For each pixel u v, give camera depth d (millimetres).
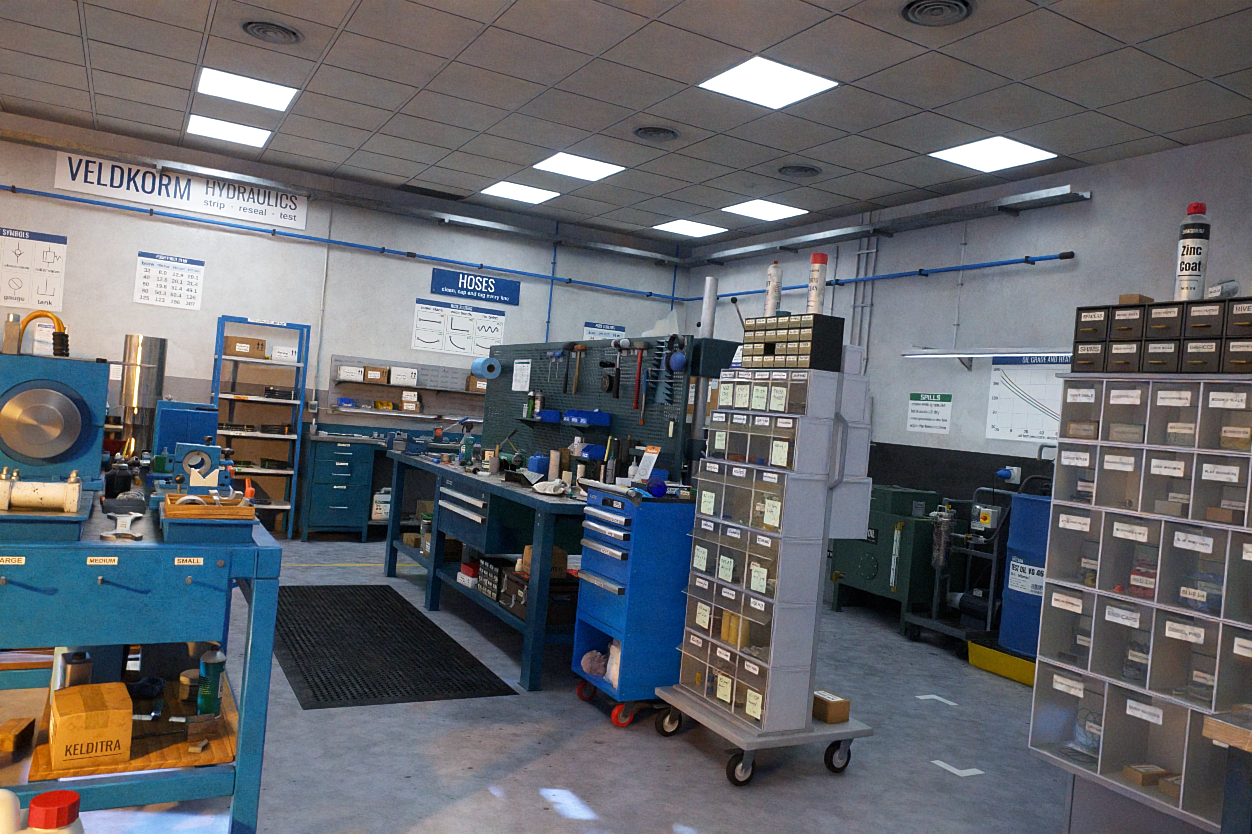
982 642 5603
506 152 6908
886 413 7353
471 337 8966
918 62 4557
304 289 8214
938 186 6744
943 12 3996
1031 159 5900
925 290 7095
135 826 2702
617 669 3967
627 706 3932
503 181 7810
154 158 7409
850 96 5102
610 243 9647
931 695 4867
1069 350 5425
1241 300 2084
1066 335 5996
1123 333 2302
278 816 2846
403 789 3122
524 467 6319
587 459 5220
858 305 7691
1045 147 5658
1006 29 4107
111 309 7507
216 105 6393
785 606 3432
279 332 8130
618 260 9701
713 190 7479
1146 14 3849
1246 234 5072
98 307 7463
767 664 3439
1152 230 5544
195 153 7747
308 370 8262
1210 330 2117
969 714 4591
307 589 5959
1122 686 2224
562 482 4727
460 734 3678
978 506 5969
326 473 7808
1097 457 2329
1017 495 5711
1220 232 5195
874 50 4462
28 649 3006
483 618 5654
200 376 7844
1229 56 4170
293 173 8125
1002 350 5841
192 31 5044
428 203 8710
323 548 7546
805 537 3468
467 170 7573
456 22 4592
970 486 6573
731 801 3273
